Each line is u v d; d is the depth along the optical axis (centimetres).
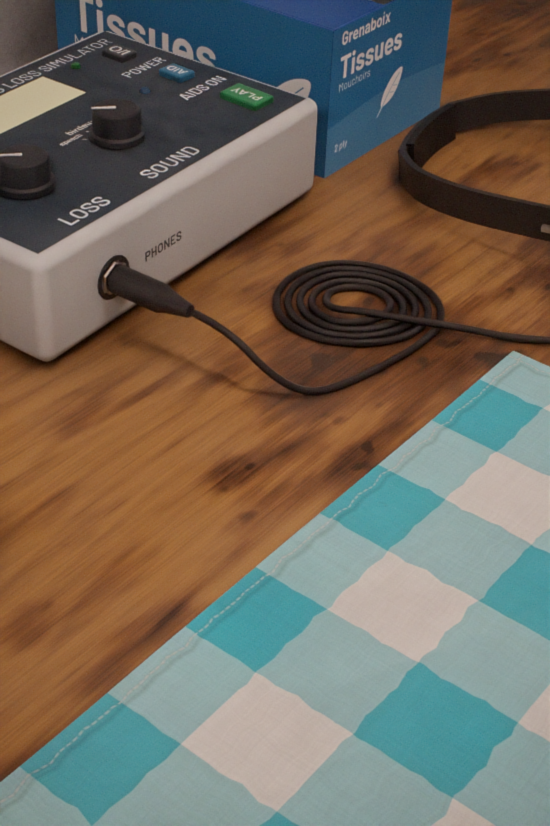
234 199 64.7
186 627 46.3
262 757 42.1
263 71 72.2
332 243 67.7
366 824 40.2
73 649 45.5
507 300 64.0
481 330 60.9
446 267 66.2
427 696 44.3
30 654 45.2
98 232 56.9
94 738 42.4
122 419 55.6
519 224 65.8
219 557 49.3
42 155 58.4
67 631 46.1
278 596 47.7
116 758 41.8
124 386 57.4
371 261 66.4
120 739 42.4
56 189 59.2
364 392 57.7
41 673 44.6
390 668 45.2
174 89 68.0
